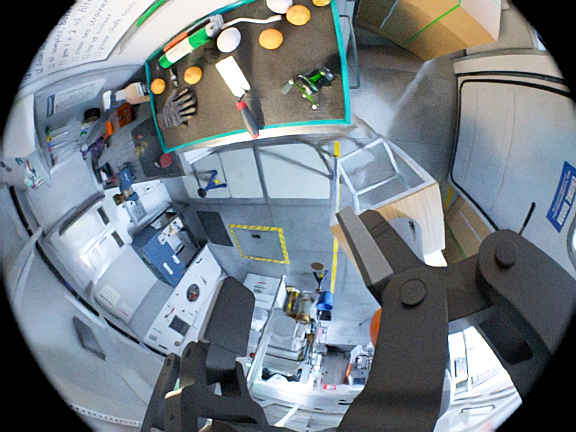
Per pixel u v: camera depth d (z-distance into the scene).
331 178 1.559
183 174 0.766
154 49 0.314
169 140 0.570
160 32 0.235
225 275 3.134
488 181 0.650
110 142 0.777
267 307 2.775
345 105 0.380
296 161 1.544
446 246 1.284
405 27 0.486
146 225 1.930
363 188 1.534
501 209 0.528
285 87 0.360
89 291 0.807
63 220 0.642
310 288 2.700
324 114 0.420
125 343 0.677
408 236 0.506
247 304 0.078
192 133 0.534
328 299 2.519
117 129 0.694
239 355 0.054
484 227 0.849
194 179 1.950
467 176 0.899
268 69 0.374
